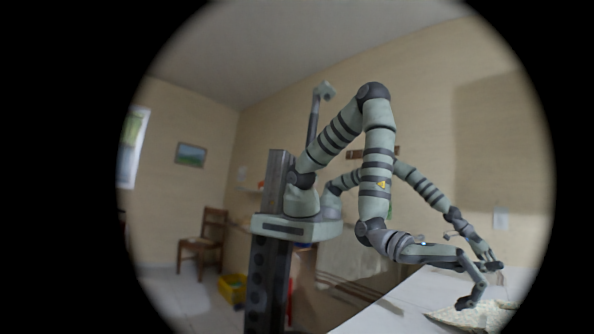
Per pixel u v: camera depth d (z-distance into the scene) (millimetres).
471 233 732
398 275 1046
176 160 2422
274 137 2284
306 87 2054
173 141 2388
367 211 436
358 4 1187
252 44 1641
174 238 2401
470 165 1006
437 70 1194
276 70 2013
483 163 967
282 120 2237
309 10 1270
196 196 2643
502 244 854
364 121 511
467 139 1034
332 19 1336
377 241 397
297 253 1727
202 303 1701
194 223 2617
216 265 2776
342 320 1333
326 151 646
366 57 1594
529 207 802
